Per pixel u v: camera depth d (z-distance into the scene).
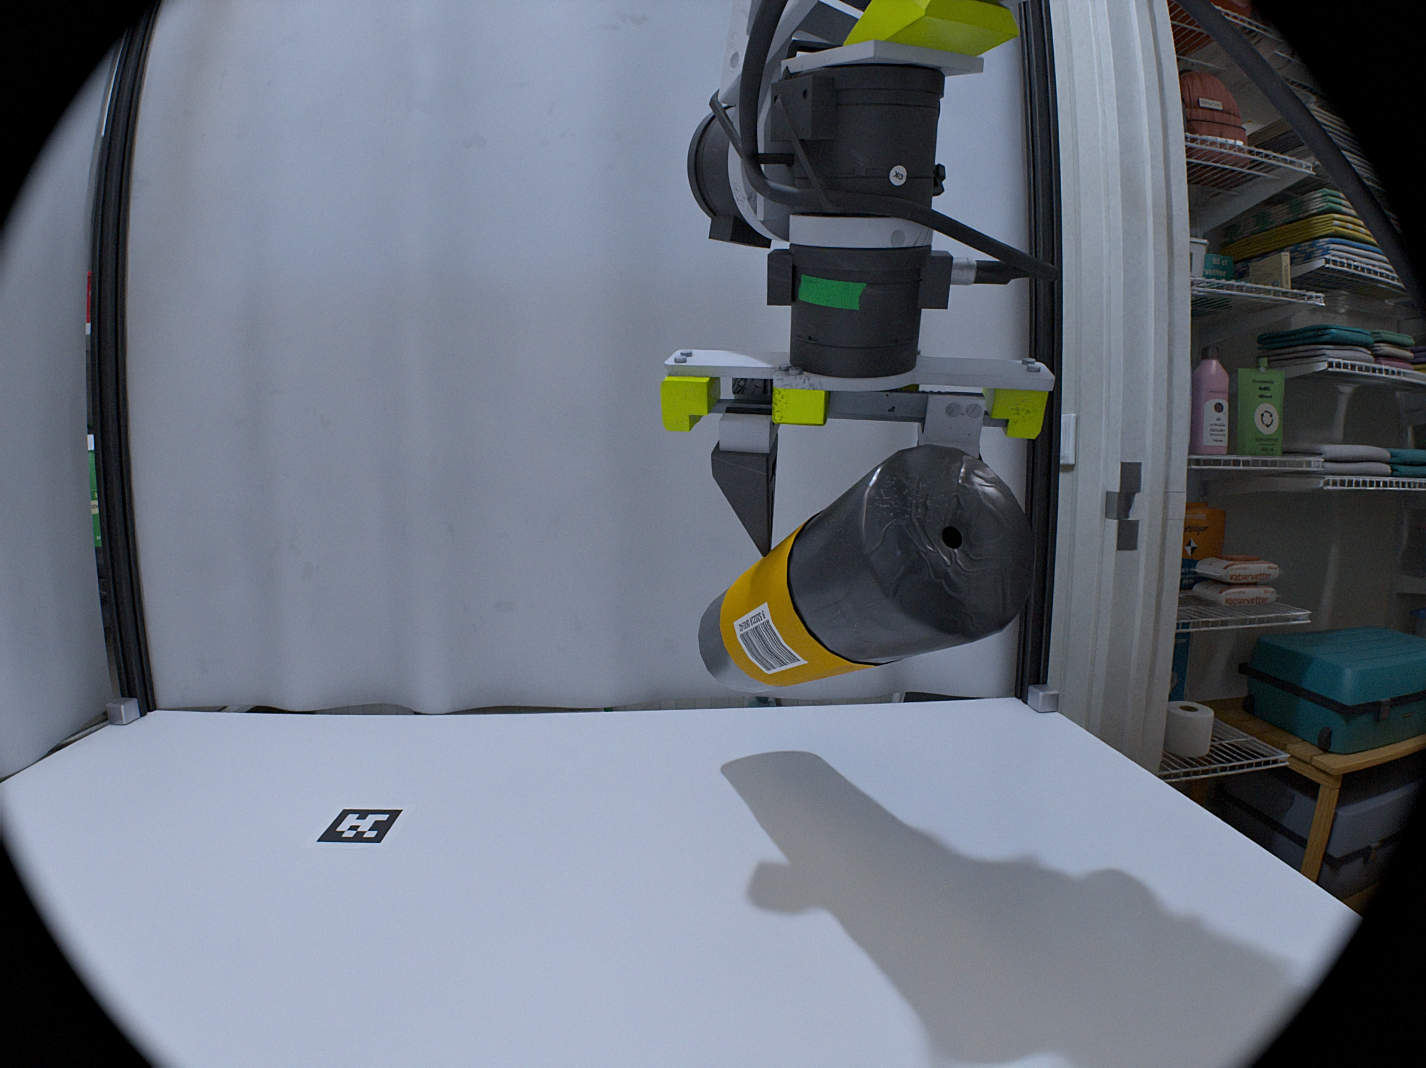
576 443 0.534
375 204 0.512
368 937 0.274
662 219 0.527
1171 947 0.254
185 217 0.495
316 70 0.491
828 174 0.232
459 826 0.371
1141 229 0.893
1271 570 1.367
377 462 0.539
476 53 0.500
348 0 0.488
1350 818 1.285
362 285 0.522
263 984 0.239
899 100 0.215
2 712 0.379
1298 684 1.426
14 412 0.407
